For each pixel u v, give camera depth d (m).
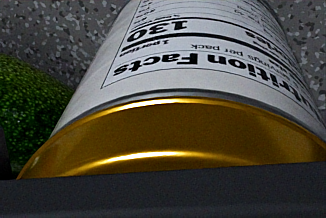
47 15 0.250
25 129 0.218
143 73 0.101
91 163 0.072
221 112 0.081
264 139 0.076
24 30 0.259
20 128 0.217
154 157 0.070
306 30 0.217
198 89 0.089
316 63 0.224
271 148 0.075
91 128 0.083
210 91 0.089
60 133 0.089
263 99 0.094
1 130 0.100
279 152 0.074
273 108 0.089
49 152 0.085
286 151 0.076
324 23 0.213
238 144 0.073
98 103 0.096
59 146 0.084
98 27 0.245
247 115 0.082
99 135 0.079
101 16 0.242
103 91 0.101
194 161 0.070
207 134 0.074
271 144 0.076
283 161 0.072
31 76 0.231
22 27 0.258
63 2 0.243
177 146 0.071
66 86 0.249
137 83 0.097
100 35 0.247
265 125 0.081
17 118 0.216
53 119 0.226
